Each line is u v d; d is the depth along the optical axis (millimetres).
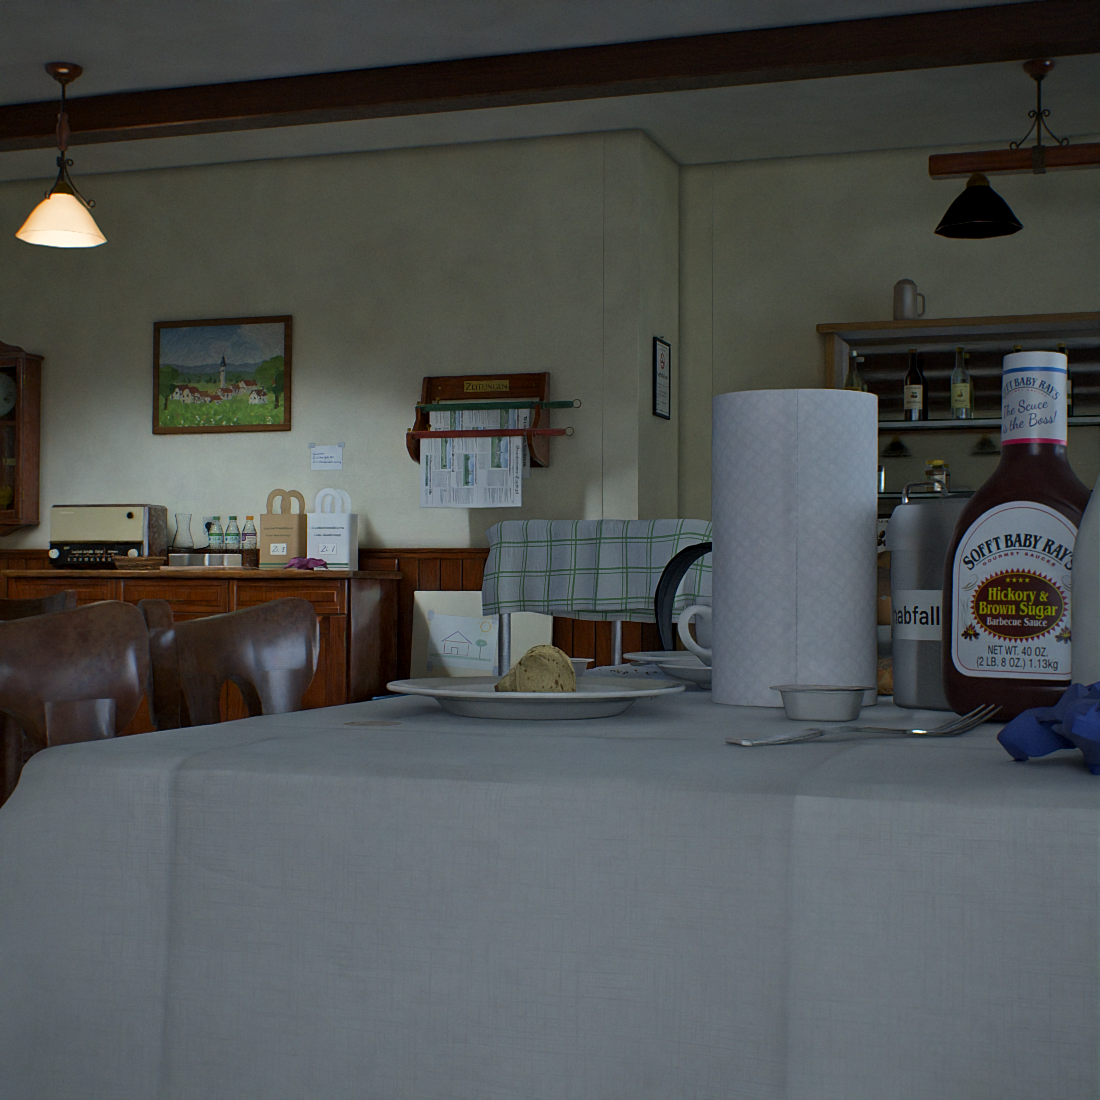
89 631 1471
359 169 7367
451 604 7123
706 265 7533
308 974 827
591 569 3376
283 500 7331
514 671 1138
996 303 7131
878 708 1237
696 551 1919
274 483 7461
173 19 5658
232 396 7524
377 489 7303
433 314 7240
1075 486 1088
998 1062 718
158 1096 853
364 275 7347
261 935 838
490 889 796
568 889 786
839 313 7340
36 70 6227
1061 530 1079
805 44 5664
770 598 1243
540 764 834
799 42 5670
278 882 835
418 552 7204
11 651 1416
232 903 844
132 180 7729
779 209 7435
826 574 1240
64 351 7822
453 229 7220
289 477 7438
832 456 1243
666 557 3321
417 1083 802
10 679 1411
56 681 1443
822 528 1240
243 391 7507
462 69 6055
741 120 6841
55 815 876
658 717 1138
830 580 1240
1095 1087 705
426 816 810
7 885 873
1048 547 1080
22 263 7906
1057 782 767
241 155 7441
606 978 777
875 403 1278
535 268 7098
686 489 7537
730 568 1266
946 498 1238
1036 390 1102
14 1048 868
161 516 7449
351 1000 817
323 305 7406
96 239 6266
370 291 7336
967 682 1100
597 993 777
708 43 5770
